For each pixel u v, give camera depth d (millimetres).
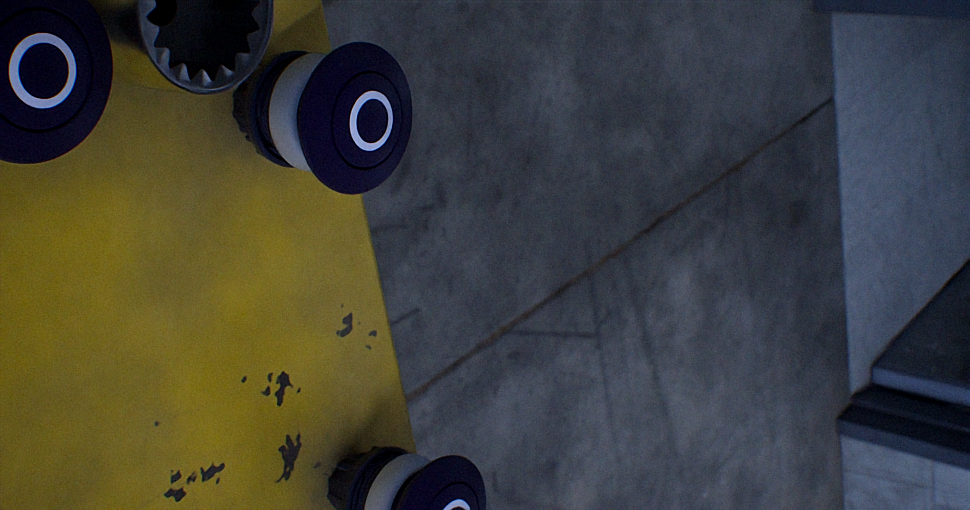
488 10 1818
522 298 1979
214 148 351
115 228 333
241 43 300
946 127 3000
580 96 2000
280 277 375
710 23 2225
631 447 2266
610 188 2095
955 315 3011
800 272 2606
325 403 396
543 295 2015
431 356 1852
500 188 1900
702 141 2268
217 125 350
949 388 2788
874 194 2788
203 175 350
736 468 2550
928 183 2980
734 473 2547
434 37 1750
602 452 2204
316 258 384
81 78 270
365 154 332
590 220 2071
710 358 2409
